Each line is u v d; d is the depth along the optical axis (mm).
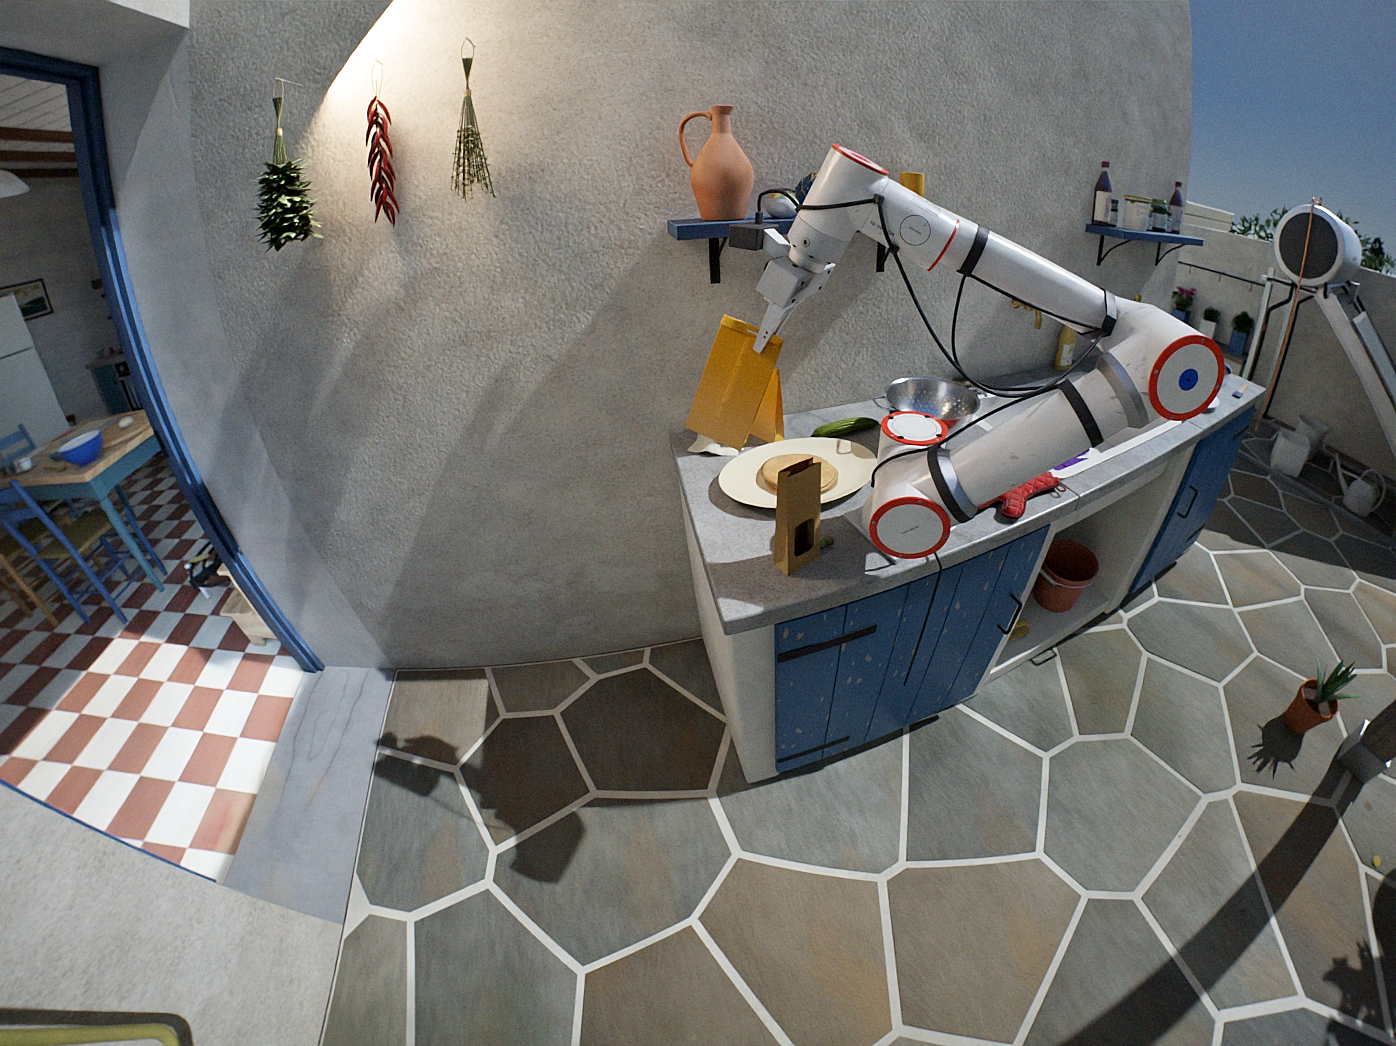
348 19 613
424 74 731
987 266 623
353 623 1067
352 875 523
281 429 835
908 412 827
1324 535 1411
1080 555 1473
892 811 896
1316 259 1564
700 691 1299
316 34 592
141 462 1054
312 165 697
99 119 361
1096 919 469
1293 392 2470
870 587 731
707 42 903
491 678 1245
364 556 1020
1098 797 789
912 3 997
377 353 888
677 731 1155
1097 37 1196
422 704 1073
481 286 932
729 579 735
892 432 762
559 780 948
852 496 945
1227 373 1419
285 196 609
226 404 749
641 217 1000
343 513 963
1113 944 397
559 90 846
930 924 574
